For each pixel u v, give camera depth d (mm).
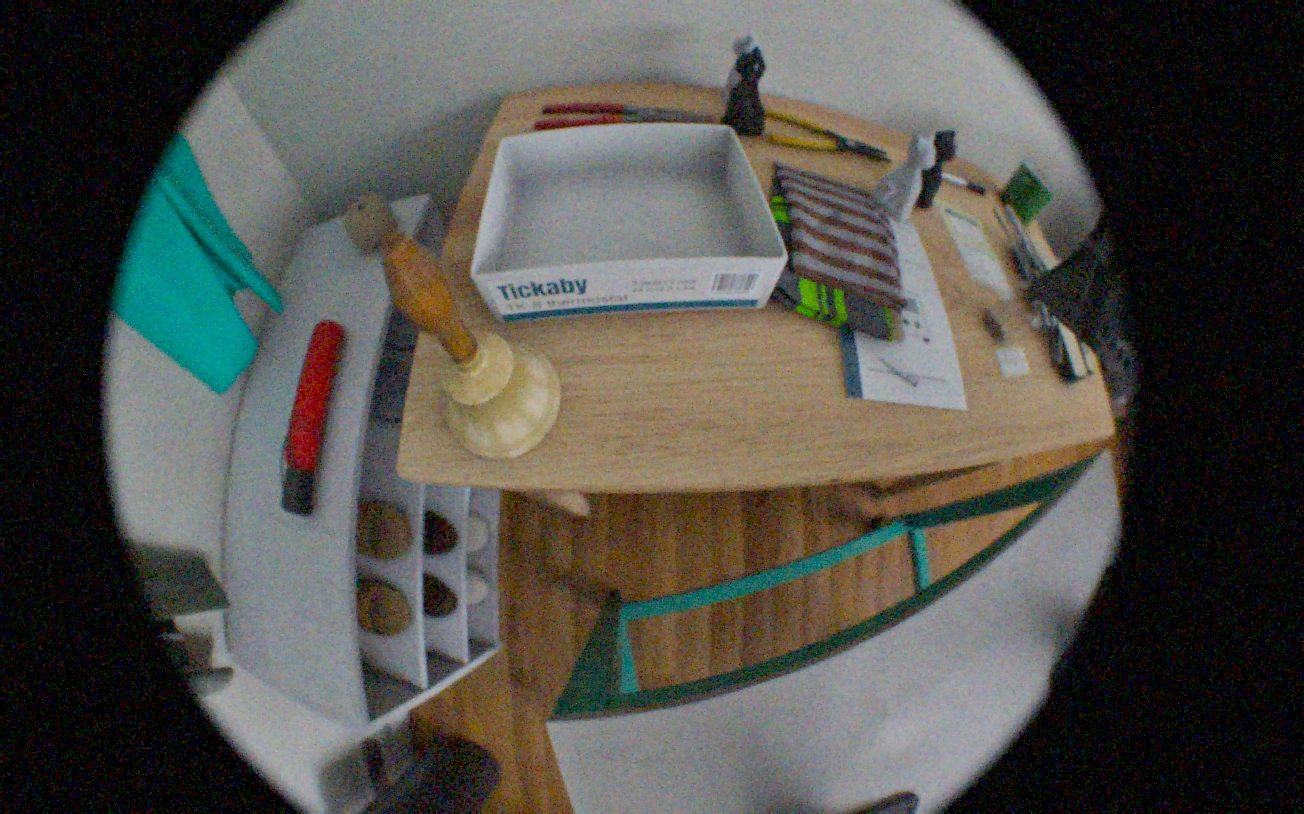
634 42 370
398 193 597
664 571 929
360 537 501
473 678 826
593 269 239
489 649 786
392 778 569
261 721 292
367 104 398
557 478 253
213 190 298
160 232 172
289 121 365
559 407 267
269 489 385
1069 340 254
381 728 631
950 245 325
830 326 286
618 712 202
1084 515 203
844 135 388
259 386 438
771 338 283
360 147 474
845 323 275
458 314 170
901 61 303
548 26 339
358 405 423
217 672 211
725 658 843
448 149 525
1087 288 111
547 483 252
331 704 289
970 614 196
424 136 489
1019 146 330
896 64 312
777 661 235
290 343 460
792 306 282
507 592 913
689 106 395
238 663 285
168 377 274
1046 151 301
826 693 191
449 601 664
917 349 277
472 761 651
